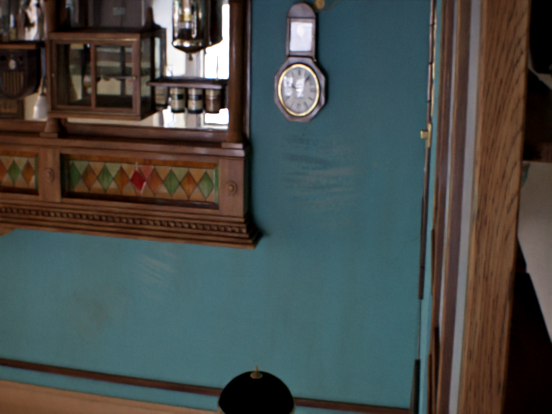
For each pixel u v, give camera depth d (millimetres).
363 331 5845
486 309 694
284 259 5849
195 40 5321
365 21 5451
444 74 1849
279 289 5896
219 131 5713
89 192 5813
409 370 5838
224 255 5921
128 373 6232
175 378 6169
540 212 2447
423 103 5483
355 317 5836
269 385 4462
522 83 655
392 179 5613
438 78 2568
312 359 5950
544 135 735
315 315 5885
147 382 6189
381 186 5635
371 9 5430
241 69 5528
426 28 5390
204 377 6125
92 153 5745
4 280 6281
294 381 6005
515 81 656
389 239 5692
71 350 6285
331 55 5532
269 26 5568
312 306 5876
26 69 5694
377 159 5606
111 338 6203
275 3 5533
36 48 5657
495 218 679
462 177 1195
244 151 5551
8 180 6083
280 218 5800
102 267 6108
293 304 5898
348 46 5501
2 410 6348
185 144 5659
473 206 683
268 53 5603
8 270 6258
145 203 5762
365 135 5590
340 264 5785
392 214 5656
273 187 5768
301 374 5985
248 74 5619
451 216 1208
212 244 5597
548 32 1721
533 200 2444
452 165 1196
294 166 5715
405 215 5642
